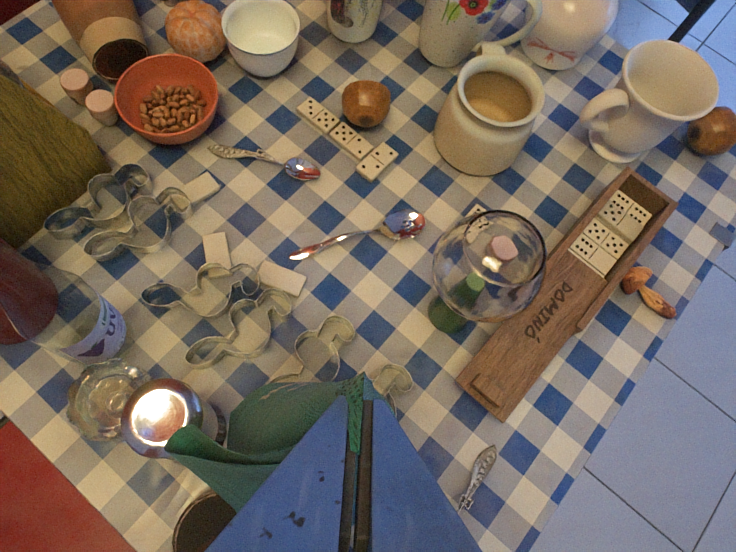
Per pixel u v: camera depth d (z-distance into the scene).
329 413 0.107
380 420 0.106
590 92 0.679
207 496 0.364
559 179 0.629
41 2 0.651
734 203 0.639
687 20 0.873
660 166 0.649
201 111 0.601
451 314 0.516
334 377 0.503
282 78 0.644
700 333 1.390
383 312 0.553
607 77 0.690
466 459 0.510
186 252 0.557
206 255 0.549
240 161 0.600
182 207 0.565
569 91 0.677
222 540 0.078
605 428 0.532
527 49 0.682
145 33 0.649
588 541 1.191
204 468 0.261
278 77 0.644
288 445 0.196
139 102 0.599
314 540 0.080
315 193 0.594
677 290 0.592
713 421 1.311
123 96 0.578
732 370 1.362
